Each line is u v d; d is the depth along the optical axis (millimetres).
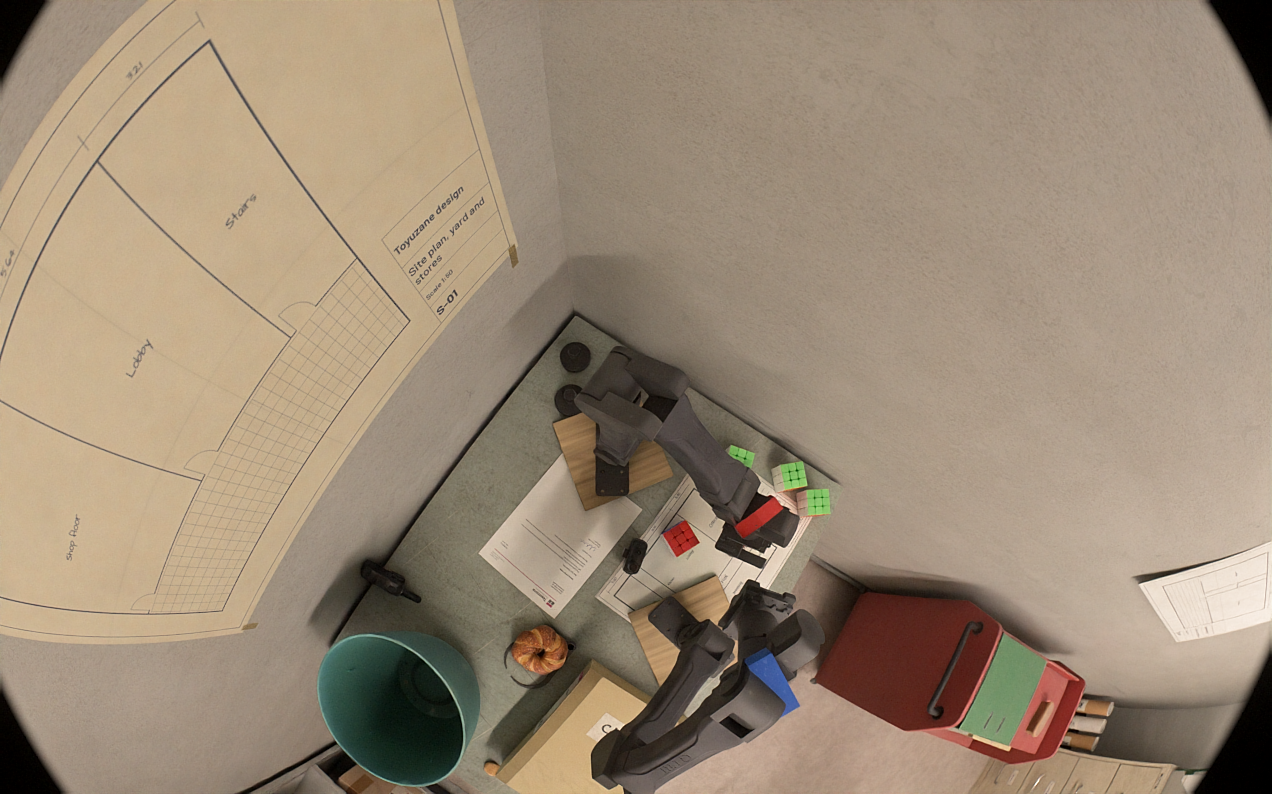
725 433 945
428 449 785
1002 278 318
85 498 147
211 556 341
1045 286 281
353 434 543
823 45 265
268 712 559
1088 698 910
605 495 863
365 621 750
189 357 246
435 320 593
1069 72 129
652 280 748
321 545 584
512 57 402
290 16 166
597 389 522
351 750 465
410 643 568
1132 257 177
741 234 529
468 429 903
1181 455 200
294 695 656
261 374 342
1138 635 402
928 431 583
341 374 464
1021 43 145
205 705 347
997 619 956
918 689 834
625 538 857
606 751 459
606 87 441
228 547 369
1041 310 302
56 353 102
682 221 577
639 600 811
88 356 137
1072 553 490
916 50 216
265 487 408
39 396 88
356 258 394
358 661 619
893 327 482
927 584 1104
